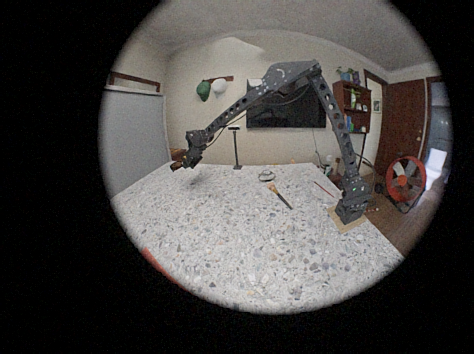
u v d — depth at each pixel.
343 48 1.076
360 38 0.741
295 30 0.923
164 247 0.098
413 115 0.824
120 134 0.200
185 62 0.919
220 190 0.462
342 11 0.452
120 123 0.197
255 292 0.071
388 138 1.433
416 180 0.528
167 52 0.762
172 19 0.345
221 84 0.980
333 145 1.389
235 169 0.697
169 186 0.377
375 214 0.762
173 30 0.488
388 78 1.273
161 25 0.329
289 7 0.549
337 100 1.158
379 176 1.544
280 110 1.160
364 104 1.232
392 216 0.601
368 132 1.200
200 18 0.508
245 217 0.321
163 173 0.472
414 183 0.554
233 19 0.670
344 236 0.204
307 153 1.363
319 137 1.339
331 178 1.040
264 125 1.174
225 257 0.151
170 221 0.195
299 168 0.740
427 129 0.609
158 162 0.522
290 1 0.470
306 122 1.218
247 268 0.132
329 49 1.101
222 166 0.729
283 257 0.171
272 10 0.598
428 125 0.586
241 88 1.119
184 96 1.030
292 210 0.366
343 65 1.169
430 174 0.545
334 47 1.088
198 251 0.141
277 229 0.276
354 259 0.116
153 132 0.486
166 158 0.625
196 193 0.398
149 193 0.263
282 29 0.920
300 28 0.872
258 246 0.206
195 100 1.068
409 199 0.548
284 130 1.271
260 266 0.142
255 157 1.298
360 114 1.343
